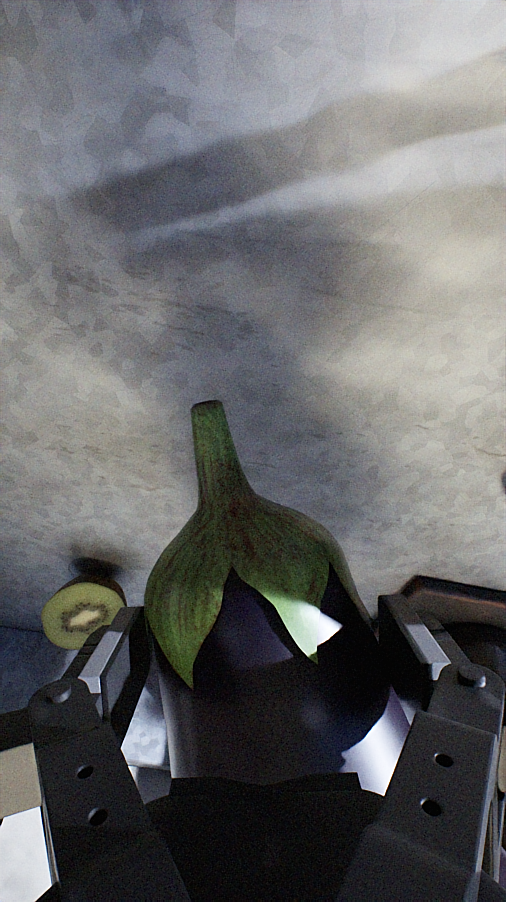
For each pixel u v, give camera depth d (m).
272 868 0.061
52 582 0.364
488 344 0.201
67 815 0.064
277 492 0.275
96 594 0.323
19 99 0.152
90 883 0.053
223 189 0.166
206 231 0.176
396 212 0.168
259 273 0.186
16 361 0.222
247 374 0.219
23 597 0.384
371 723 0.117
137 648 0.131
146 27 0.138
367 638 0.130
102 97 0.150
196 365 0.218
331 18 0.134
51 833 0.062
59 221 0.177
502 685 0.092
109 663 0.110
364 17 0.133
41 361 0.221
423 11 0.132
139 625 0.134
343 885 0.051
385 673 0.130
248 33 0.137
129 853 0.056
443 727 0.076
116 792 0.067
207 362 0.216
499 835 0.082
